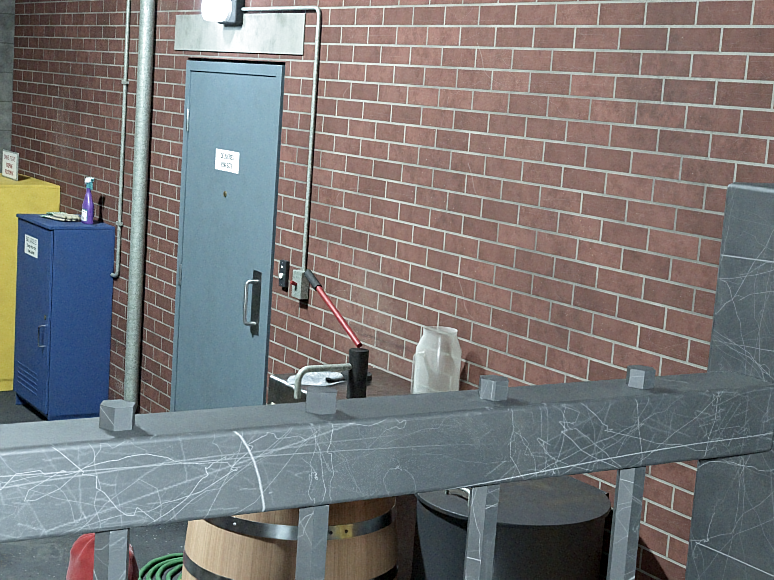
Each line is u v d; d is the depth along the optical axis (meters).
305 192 5.928
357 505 3.984
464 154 4.916
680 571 4.032
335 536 3.939
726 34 3.833
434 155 5.079
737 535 0.803
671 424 0.731
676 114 4.006
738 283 0.799
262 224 6.270
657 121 4.074
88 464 0.555
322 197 5.802
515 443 0.675
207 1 6.381
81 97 8.291
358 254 5.560
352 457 0.624
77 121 8.360
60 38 8.593
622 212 4.213
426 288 5.143
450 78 4.980
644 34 4.113
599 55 4.287
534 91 4.567
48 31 8.786
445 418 0.649
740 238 0.796
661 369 4.082
